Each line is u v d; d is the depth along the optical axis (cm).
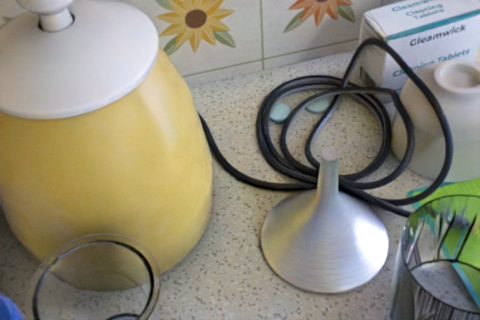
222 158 55.2
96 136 36.9
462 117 48.5
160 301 46.3
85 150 37.1
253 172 54.7
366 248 46.3
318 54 65.4
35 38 36.8
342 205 45.0
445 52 57.8
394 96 52.6
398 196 52.0
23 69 35.9
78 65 35.9
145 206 40.9
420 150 51.5
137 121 38.1
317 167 51.8
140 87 37.9
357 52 58.5
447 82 50.6
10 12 52.3
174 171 41.5
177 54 60.3
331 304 45.3
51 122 36.0
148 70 37.8
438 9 56.5
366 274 46.2
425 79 51.4
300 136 57.5
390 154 55.3
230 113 60.3
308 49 64.5
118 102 36.9
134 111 37.8
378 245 47.4
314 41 63.9
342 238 45.1
